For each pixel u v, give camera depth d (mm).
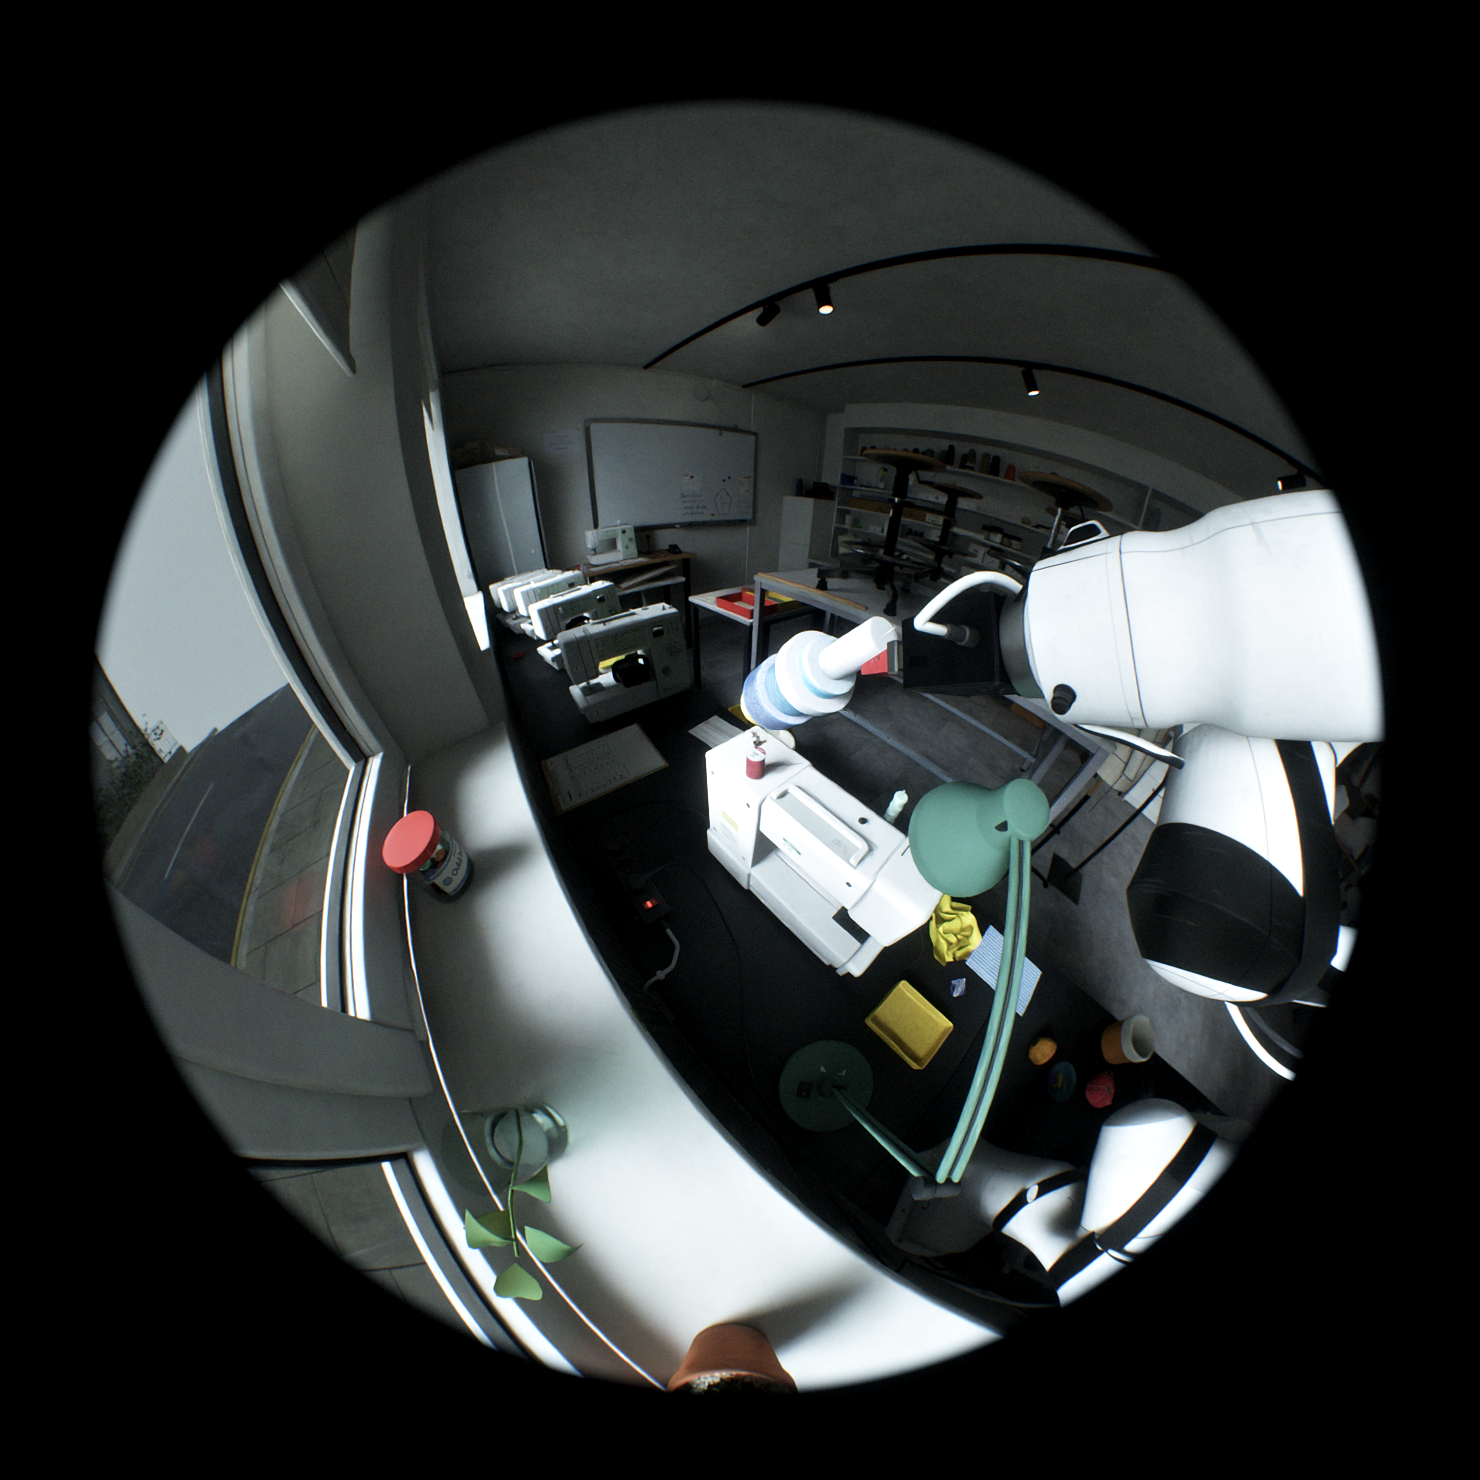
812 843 392
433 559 390
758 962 510
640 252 405
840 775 1874
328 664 242
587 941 298
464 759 490
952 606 161
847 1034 407
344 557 241
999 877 236
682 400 1937
